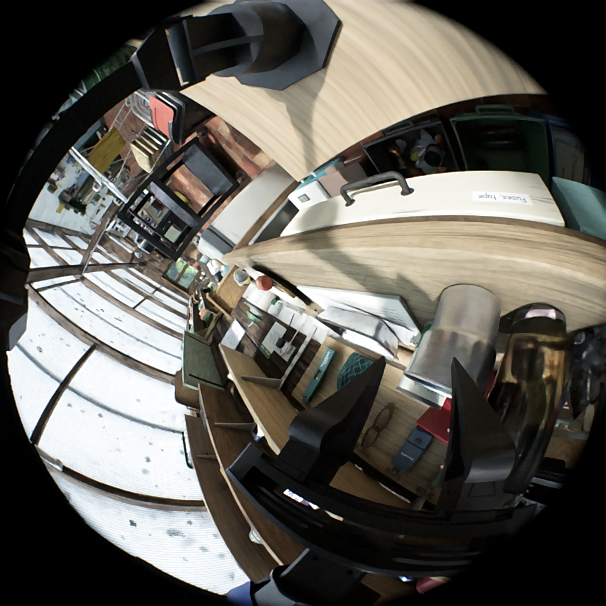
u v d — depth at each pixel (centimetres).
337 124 18.6
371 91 11.1
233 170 140.4
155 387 121.0
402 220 18.0
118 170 210.1
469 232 9.6
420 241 12.6
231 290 74.9
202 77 6.1
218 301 72.3
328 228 28.5
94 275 177.9
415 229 13.6
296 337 92.7
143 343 168.3
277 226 105.2
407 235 13.9
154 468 47.3
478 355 8.4
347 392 9.1
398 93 9.7
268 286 52.5
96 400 51.4
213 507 31.6
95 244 135.4
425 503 19.0
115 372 91.2
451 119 21.5
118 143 46.3
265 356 100.5
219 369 131.7
